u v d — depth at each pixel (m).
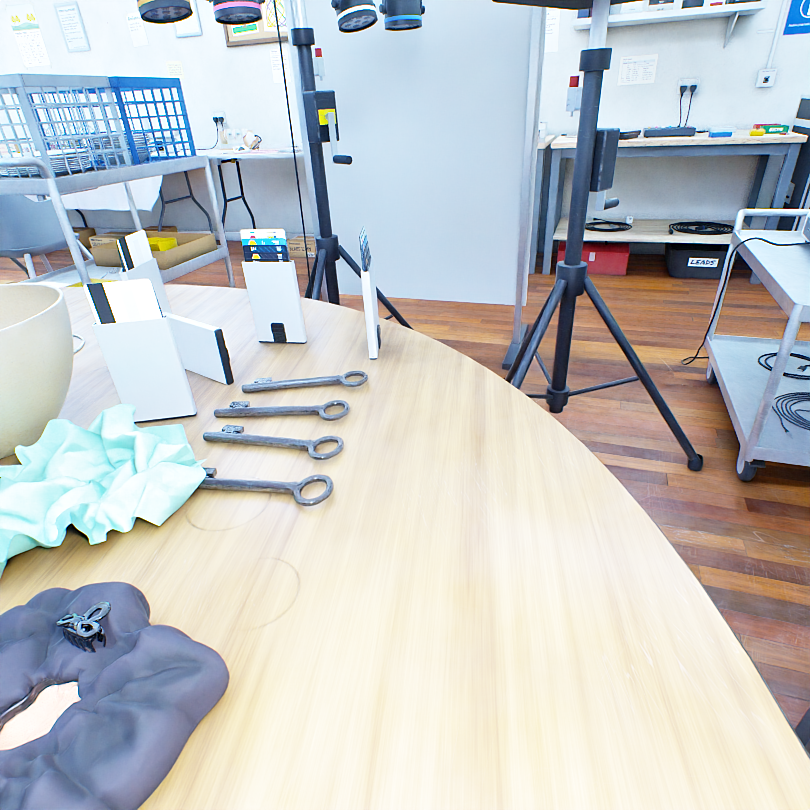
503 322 2.692
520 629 0.287
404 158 2.170
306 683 0.267
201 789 0.228
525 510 0.368
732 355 1.900
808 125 2.732
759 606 1.161
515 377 1.440
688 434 1.748
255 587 0.323
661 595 0.301
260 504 0.390
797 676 1.020
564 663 0.269
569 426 1.823
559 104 3.425
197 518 0.380
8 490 0.367
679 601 0.296
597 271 3.319
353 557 0.339
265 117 4.085
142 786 0.215
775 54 2.978
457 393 0.516
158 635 0.252
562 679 0.261
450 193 2.179
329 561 0.337
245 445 0.459
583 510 0.364
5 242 2.163
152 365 0.475
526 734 0.240
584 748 0.234
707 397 1.949
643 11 3.069
